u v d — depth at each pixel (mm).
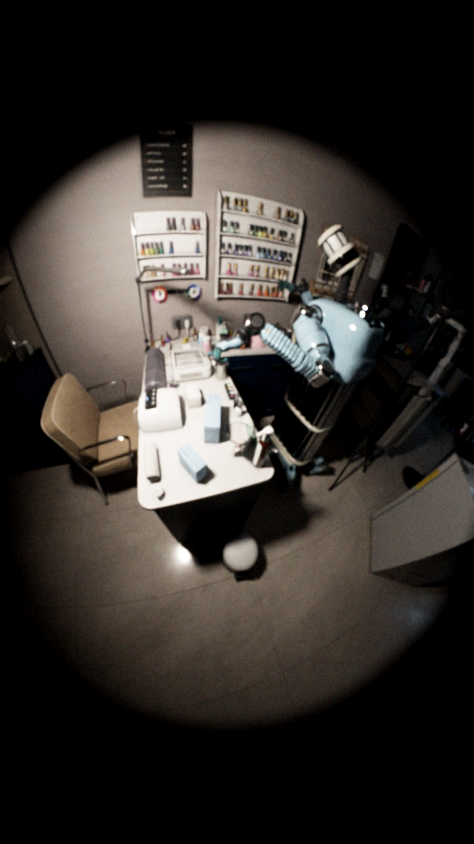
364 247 1046
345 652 690
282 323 1552
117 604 848
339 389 803
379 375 1468
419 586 856
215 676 655
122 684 568
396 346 1828
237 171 702
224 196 794
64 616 732
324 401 884
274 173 727
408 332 2019
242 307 1366
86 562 971
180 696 572
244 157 644
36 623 651
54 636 640
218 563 1068
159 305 1189
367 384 1516
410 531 797
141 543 1107
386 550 931
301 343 709
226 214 874
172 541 1137
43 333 1006
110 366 1380
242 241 1013
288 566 1060
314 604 899
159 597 910
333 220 972
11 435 993
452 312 516
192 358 1027
